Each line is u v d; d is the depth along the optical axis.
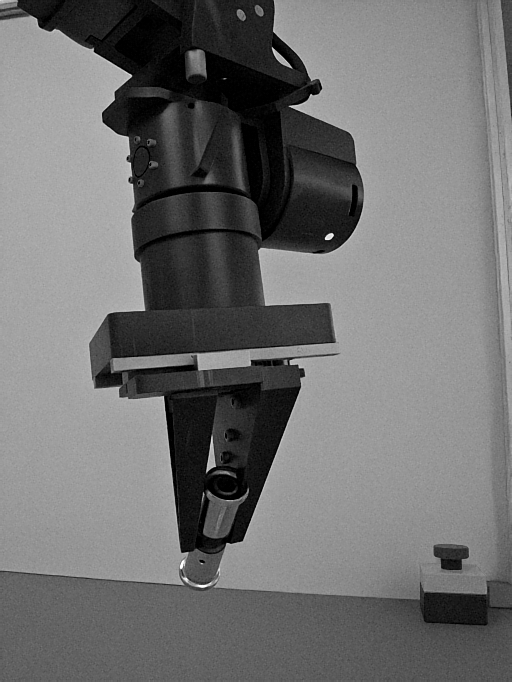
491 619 0.676
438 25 0.917
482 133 0.872
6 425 0.927
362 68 0.927
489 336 0.817
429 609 0.665
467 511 0.782
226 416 0.297
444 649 0.569
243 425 0.276
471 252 0.843
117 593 0.773
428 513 0.790
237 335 0.256
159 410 0.885
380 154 0.895
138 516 0.862
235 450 0.288
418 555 0.783
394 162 0.889
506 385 0.774
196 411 0.248
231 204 0.269
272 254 0.897
